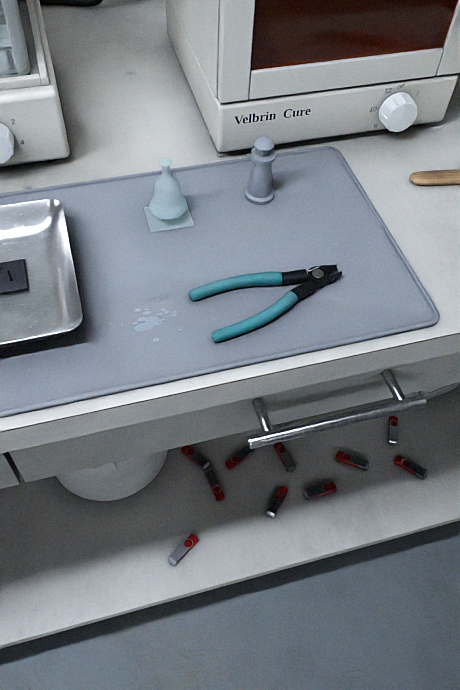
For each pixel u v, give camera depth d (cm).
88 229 55.5
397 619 122.0
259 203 58.1
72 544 104.6
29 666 114.9
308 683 114.8
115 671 114.9
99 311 49.9
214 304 50.8
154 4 81.2
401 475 114.3
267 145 53.9
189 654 117.0
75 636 118.2
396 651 118.6
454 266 54.6
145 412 46.8
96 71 71.2
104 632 118.8
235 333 48.2
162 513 108.4
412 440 118.7
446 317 51.1
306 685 114.6
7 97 54.0
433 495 112.2
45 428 44.8
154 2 81.5
